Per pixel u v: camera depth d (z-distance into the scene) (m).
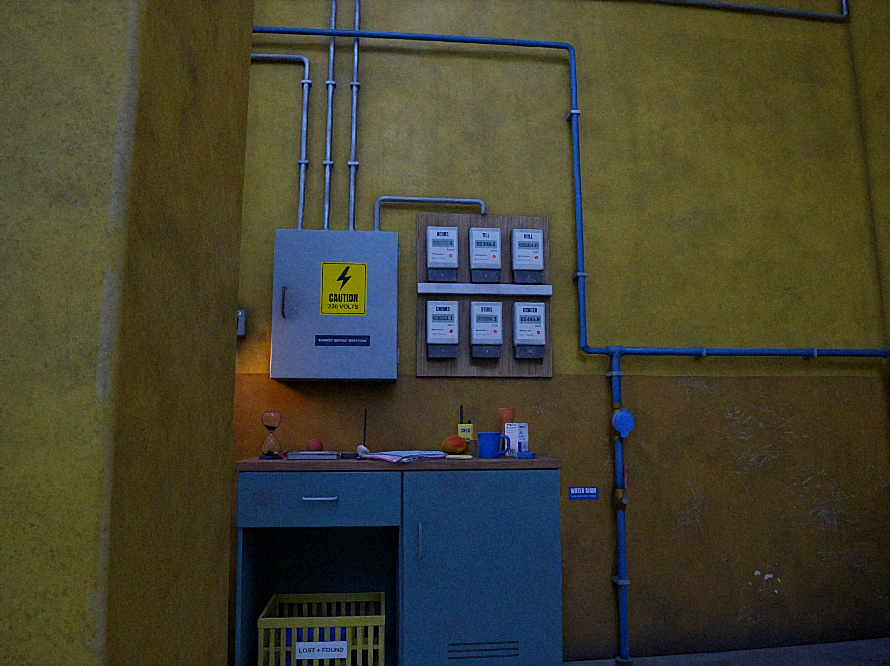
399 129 2.607
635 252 2.639
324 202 2.533
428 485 1.958
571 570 2.437
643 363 2.578
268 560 2.319
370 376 2.316
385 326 2.346
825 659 2.321
